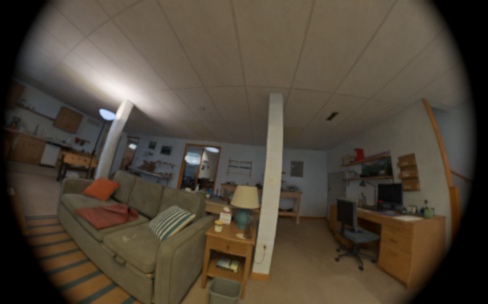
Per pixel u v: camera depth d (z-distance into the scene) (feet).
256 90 5.530
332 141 9.937
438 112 3.304
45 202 2.840
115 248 1.900
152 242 2.567
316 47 3.035
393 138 4.758
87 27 2.340
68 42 2.614
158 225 3.044
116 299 1.319
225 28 2.970
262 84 5.096
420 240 1.751
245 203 3.708
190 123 10.473
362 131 7.206
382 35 1.979
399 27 1.592
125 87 5.949
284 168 13.134
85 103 8.284
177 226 3.076
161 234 2.768
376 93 3.887
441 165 2.206
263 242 3.637
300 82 4.572
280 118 5.056
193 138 15.145
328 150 12.550
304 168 12.787
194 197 4.407
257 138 11.969
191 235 2.708
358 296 1.825
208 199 5.615
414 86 2.796
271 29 2.839
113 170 15.702
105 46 3.232
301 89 4.929
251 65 4.213
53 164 6.945
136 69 4.609
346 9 1.831
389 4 1.308
